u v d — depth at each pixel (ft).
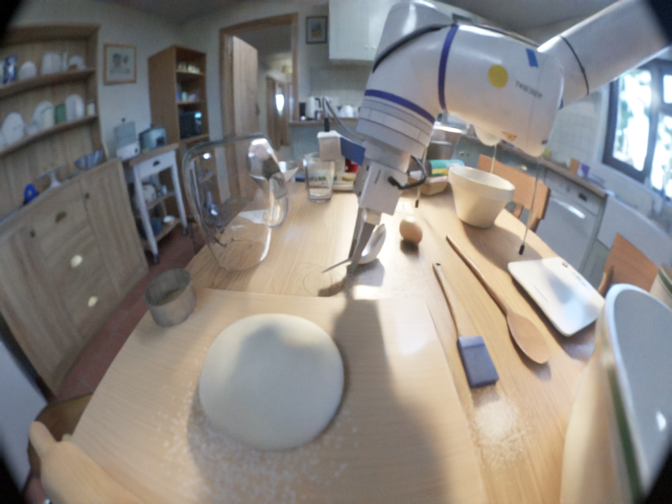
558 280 0.915
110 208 3.648
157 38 4.893
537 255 1.263
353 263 1.083
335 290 1.030
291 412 0.451
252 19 6.141
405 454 0.421
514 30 5.199
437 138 2.329
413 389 0.569
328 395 0.505
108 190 3.526
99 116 3.214
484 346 0.693
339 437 0.468
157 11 4.169
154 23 4.450
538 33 4.130
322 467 0.405
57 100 1.921
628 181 2.113
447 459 0.391
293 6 5.965
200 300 0.849
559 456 0.302
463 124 6.339
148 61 4.804
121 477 0.245
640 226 1.341
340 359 0.604
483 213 1.514
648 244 1.153
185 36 6.174
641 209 1.754
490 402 0.539
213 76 7.089
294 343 0.577
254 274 1.115
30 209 1.382
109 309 3.631
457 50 0.522
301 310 0.839
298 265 1.187
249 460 0.401
